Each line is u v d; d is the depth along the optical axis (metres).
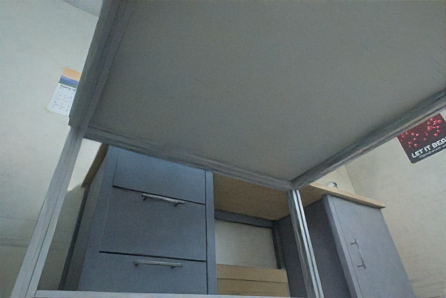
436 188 2.456
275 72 0.778
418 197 2.556
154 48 0.695
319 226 1.782
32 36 1.909
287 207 1.923
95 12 2.341
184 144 1.034
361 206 1.908
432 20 0.672
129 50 0.696
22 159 1.461
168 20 0.637
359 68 0.781
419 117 0.910
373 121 0.980
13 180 1.388
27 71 1.748
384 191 2.836
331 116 0.946
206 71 0.762
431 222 2.415
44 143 1.566
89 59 0.712
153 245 1.002
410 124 0.948
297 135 1.025
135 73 0.756
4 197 1.330
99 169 1.356
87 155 1.664
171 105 0.863
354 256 1.579
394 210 2.701
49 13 2.103
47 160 1.526
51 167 1.517
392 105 0.916
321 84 0.824
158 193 1.125
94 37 0.696
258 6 0.621
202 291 1.008
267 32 0.675
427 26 0.684
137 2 0.601
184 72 0.761
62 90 1.808
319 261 1.709
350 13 0.646
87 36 2.186
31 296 0.602
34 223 1.338
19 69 1.726
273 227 2.078
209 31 0.665
